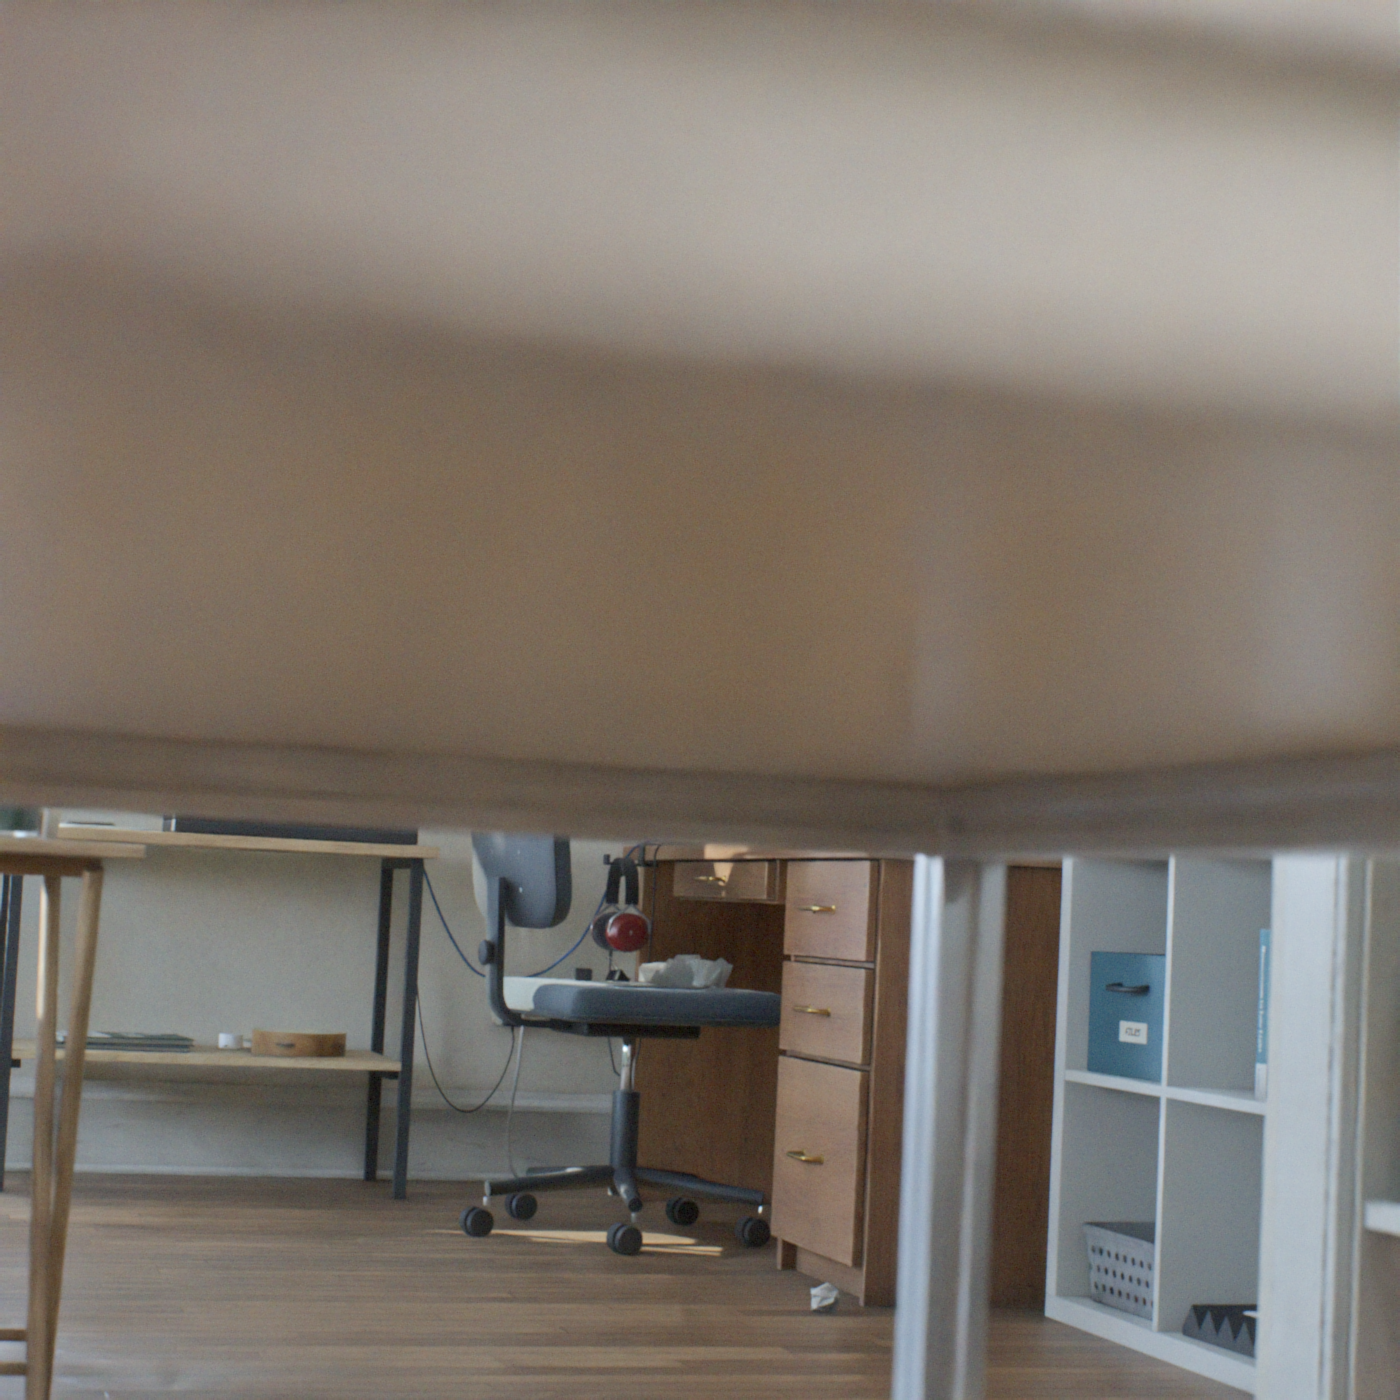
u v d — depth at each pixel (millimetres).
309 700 1231
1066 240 197
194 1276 4341
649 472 537
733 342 195
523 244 186
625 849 5816
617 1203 5716
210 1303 4069
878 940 4427
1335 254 202
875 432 228
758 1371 3709
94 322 205
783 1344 3952
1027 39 208
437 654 965
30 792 1604
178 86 180
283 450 532
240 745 1639
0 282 186
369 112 184
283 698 1227
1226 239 200
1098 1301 4283
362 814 1655
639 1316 4155
